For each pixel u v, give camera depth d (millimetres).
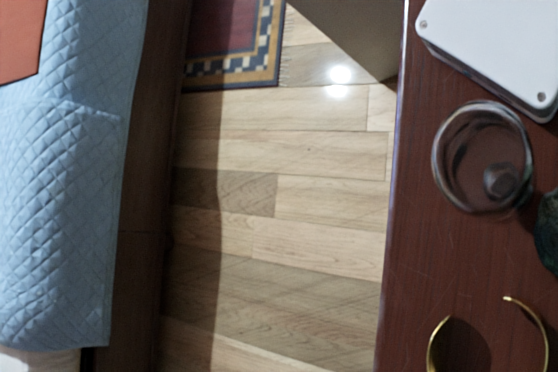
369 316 1316
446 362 261
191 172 1738
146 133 1584
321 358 1385
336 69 1443
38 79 1279
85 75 1334
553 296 233
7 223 1238
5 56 1407
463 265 261
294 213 1480
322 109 1458
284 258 1485
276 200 1521
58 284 1261
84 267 1321
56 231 1258
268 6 1604
